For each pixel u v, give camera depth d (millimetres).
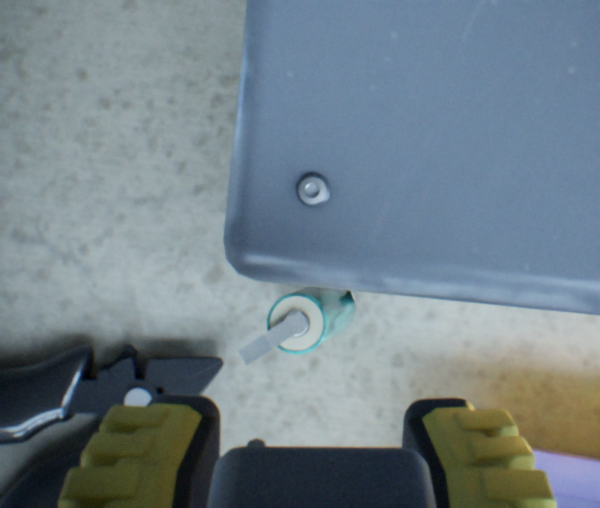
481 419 201
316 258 168
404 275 167
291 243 168
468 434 196
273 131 169
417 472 113
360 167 168
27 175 314
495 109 166
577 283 164
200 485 188
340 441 303
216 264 308
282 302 256
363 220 167
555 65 166
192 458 186
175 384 298
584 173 165
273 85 169
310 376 304
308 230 168
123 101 313
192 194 310
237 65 310
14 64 316
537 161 165
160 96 312
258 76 170
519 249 165
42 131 314
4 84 316
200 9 312
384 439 302
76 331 311
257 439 120
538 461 258
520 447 192
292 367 305
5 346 312
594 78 165
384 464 114
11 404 299
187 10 312
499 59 166
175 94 312
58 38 315
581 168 165
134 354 301
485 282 166
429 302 302
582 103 165
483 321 301
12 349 312
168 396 203
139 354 309
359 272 168
